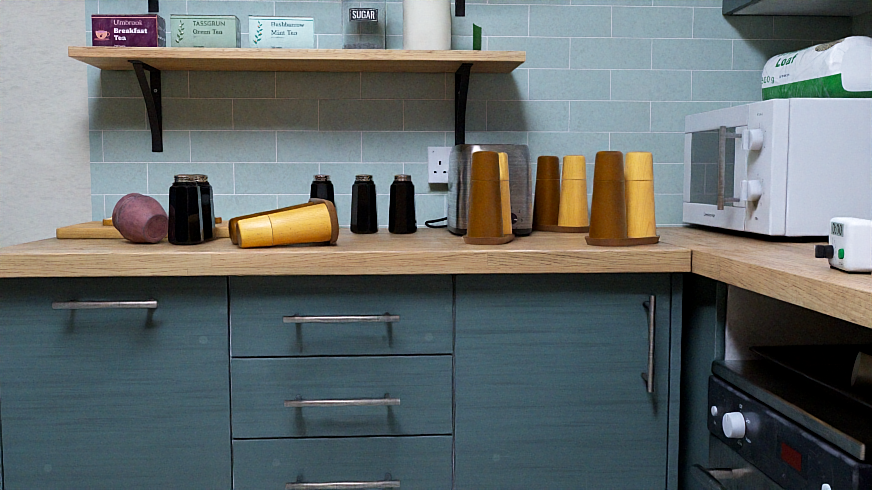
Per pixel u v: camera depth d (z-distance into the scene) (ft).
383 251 4.674
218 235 5.613
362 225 5.961
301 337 4.811
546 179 6.341
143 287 4.727
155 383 4.775
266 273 4.636
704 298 4.965
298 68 6.353
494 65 6.171
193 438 4.816
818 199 5.213
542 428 4.952
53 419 4.753
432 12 6.050
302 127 6.590
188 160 6.551
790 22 6.785
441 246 4.972
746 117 5.532
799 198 5.204
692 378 5.161
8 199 6.485
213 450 4.830
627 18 6.693
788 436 3.858
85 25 6.418
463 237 5.146
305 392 4.838
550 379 4.931
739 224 5.647
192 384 4.790
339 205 6.660
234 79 6.524
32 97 6.435
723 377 4.634
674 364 4.975
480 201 5.069
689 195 6.553
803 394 4.051
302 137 6.596
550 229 6.233
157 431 4.799
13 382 4.721
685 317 5.274
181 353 4.772
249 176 6.593
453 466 5.002
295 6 6.510
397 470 4.913
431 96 6.638
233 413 4.820
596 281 4.901
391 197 5.970
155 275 4.597
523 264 4.730
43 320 4.704
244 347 4.793
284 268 4.641
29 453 4.760
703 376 4.986
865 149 5.207
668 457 5.021
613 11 6.681
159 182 6.549
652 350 4.809
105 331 4.732
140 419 4.786
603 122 6.748
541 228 6.304
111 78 6.461
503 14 6.624
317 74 6.564
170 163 6.543
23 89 6.425
